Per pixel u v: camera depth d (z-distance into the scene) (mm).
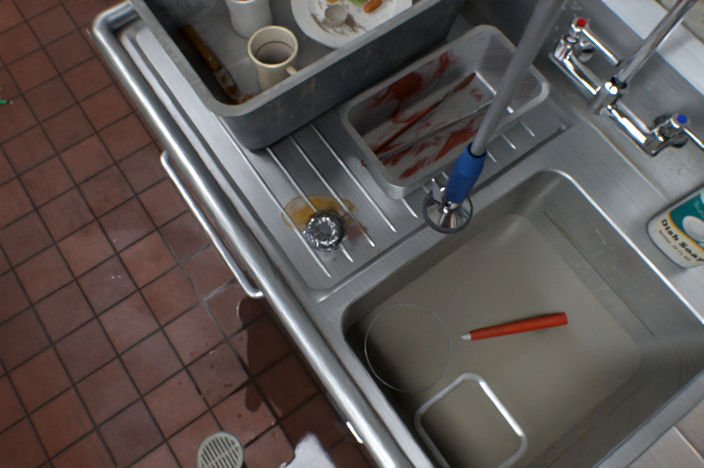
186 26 953
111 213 1819
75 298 1719
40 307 1708
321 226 817
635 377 954
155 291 1731
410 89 878
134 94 892
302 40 969
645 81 771
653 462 1019
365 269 825
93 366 1649
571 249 1000
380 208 864
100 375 1641
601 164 892
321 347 756
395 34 826
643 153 774
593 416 918
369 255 840
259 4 893
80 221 1808
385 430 729
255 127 804
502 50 866
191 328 1693
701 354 823
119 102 1965
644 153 771
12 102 1958
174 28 972
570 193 906
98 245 1780
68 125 1930
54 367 1647
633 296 919
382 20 970
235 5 884
